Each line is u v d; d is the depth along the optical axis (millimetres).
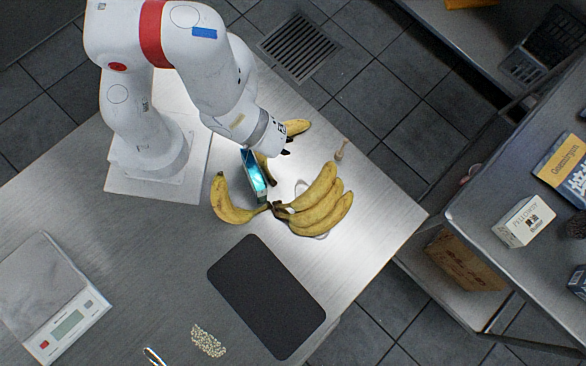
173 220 889
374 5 2107
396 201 938
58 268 817
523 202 1006
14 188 881
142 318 832
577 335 954
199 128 937
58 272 815
